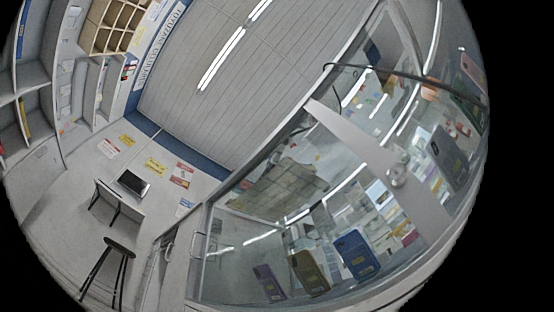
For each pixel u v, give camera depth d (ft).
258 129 7.886
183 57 6.372
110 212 2.696
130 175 4.150
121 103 5.385
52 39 0.629
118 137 5.096
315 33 5.859
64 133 2.231
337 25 5.576
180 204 4.933
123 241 2.283
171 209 4.486
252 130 7.909
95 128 4.048
